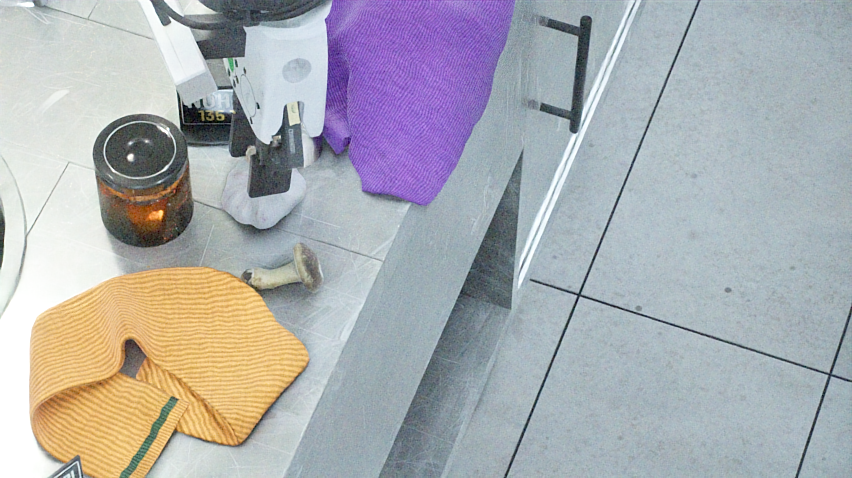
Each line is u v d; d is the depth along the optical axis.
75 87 1.955
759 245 2.981
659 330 2.909
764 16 3.186
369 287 1.849
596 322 2.915
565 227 2.993
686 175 3.040
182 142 1.819
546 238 2.807
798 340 2.903
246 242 1.871
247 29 1.730
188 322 1.824
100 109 1.943
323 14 1.721
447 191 2.174
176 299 1.835
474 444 2.818
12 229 1.873
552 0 2.425
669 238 2.985
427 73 1.919
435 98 1.915
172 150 1.816
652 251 2.974
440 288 2.279
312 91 1.741
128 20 1.995
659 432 2.830
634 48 3.154
